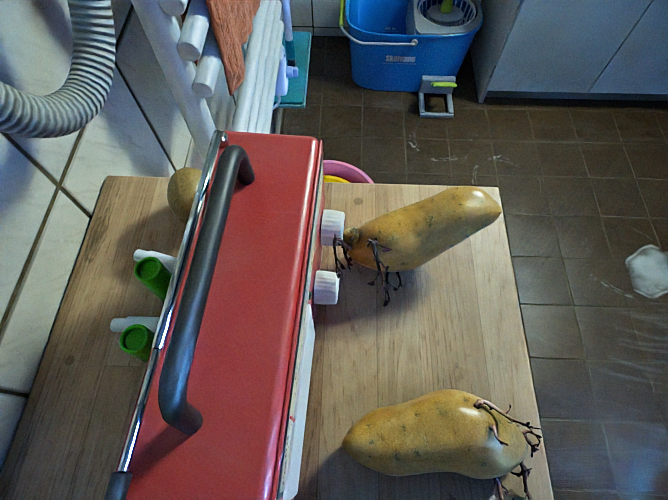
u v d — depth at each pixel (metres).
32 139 0.311
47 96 0.249
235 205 0.246
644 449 1.030
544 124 1.511
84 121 0.270
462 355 0.322
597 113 1.534
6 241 0.289
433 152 1.453
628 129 1.499
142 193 0.391
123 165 0.438
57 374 0.316
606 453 1.026
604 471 1.008
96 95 0.276
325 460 0.290
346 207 0.384
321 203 0.305
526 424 0.238
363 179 1.266
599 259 1.266
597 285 1.226
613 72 1.399
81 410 0.305
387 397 0.308
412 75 1.510
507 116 1.529
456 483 0.283
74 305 0.341
